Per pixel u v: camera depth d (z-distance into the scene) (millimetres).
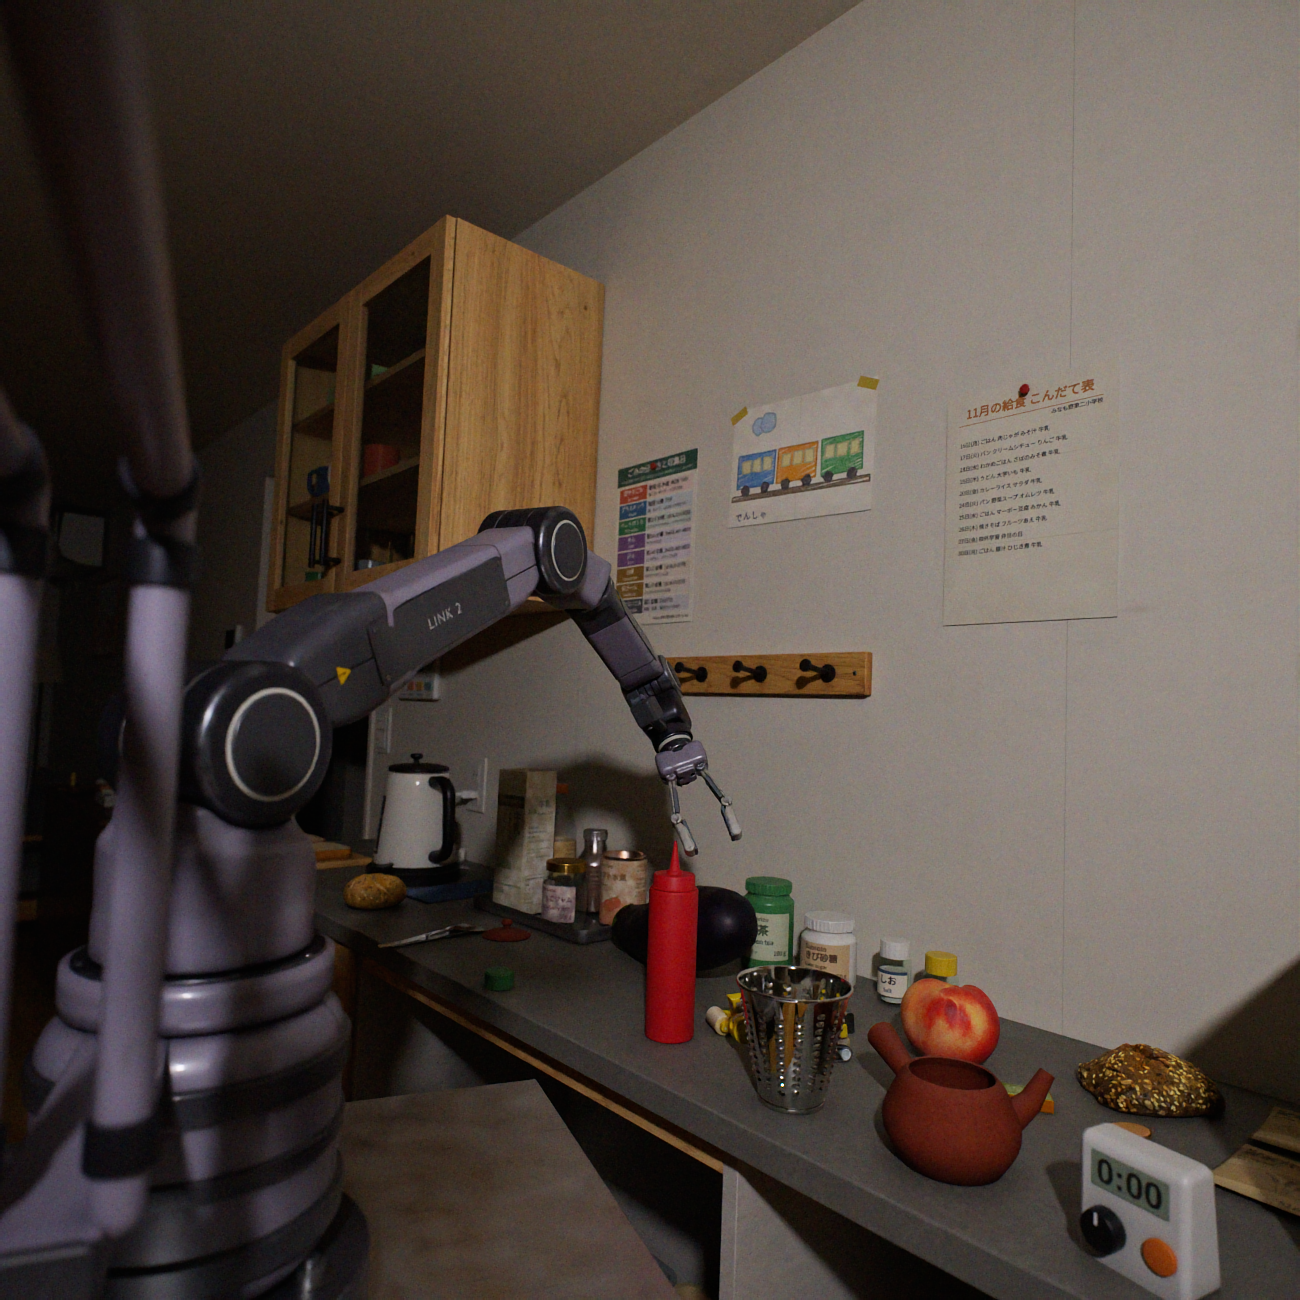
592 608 876
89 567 5200
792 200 1378
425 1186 669
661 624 1537
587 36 1392
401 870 1654
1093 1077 834
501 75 1485
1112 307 1005
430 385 1496
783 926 1189
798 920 1274
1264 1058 850
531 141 1655
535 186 1797
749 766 1364
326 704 532
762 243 1420
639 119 1581
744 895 1228
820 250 1329
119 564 4924
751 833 1351
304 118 1616
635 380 1637
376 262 2133
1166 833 927
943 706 1127
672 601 1517
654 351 1602
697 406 1507
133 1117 289
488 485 1539
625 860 1380
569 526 790
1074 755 1002
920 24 1224
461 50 1432
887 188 1247
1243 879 873
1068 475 1027
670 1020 913
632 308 1658
